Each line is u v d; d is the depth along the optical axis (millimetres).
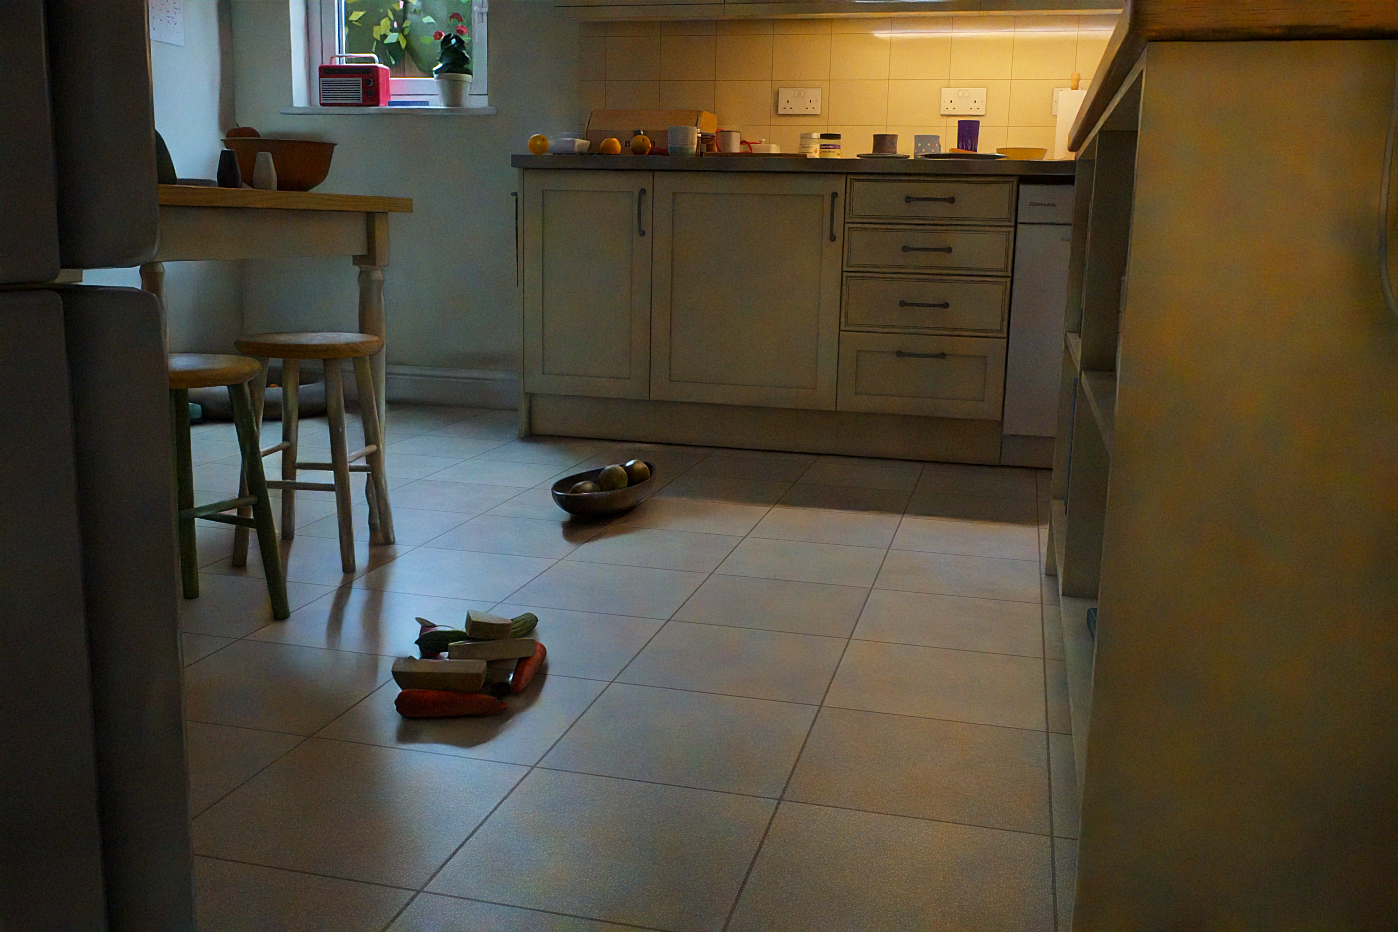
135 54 516
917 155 3815
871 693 1960
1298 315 1080
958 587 2554
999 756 1736
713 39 4367
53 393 484
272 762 1660
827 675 2034
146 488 541
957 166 3655
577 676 2002
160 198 2001
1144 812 1186
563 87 4534
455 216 4720
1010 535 3002
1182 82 1071
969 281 3743
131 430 529
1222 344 1099
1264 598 1127
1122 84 1359
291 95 4798
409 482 3433
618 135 4210
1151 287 1105
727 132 4145
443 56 4620
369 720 1807
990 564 2736
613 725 1810
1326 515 1102
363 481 3431
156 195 536
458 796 1576
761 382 3956
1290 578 1118
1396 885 1141
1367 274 1061
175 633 566
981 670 2074
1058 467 2602
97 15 493
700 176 3883
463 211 4709
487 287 4738
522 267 4076
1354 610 1110
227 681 1943
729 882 1386
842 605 2413
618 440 4175
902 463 3890
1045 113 4145
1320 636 1120
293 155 2590
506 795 1582
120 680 536
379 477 2730
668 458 3877
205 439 4006
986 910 1342
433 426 4364
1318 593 1115
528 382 4140
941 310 3777
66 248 501
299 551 2703
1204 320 1099
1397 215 1048
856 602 2434
